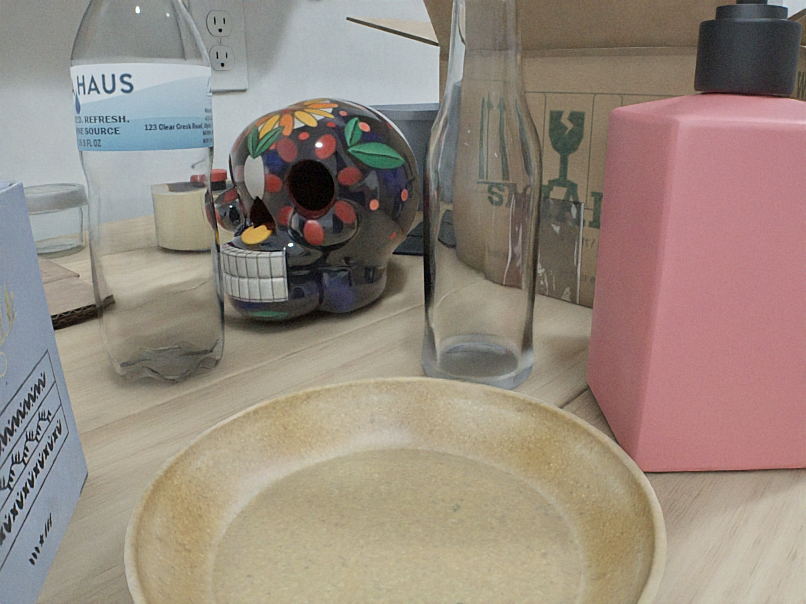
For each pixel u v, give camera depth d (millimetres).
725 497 209
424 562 178
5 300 167
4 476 155
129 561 147
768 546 185
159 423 260
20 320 176
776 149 182
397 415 241
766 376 207
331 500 205
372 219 353
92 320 377
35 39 569
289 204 338
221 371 308
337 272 362
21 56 563
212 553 179
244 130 354
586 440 206
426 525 194
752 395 210
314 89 834
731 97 201
